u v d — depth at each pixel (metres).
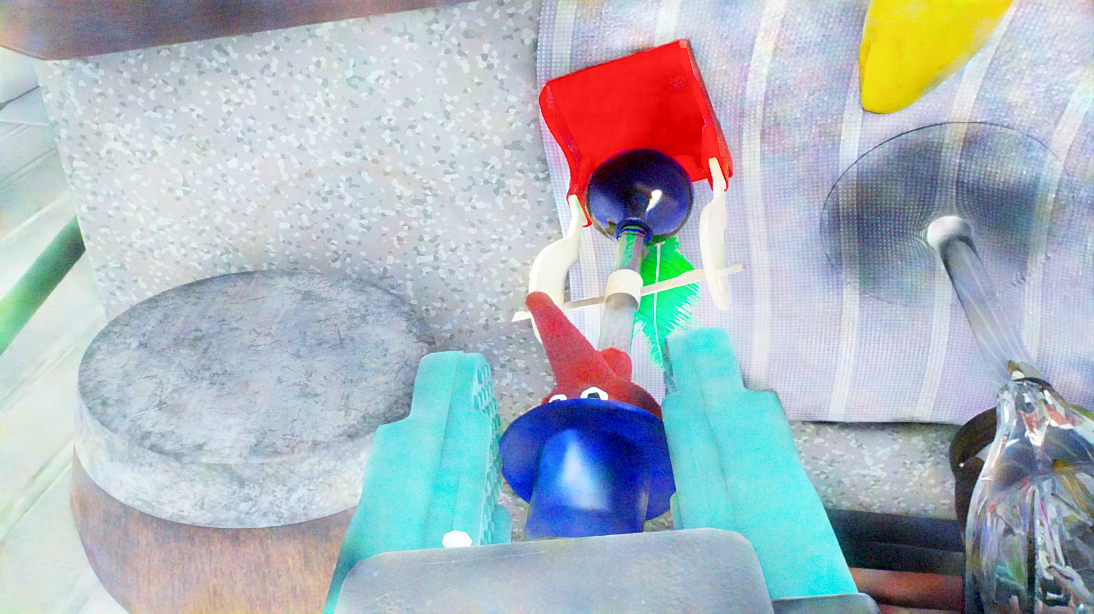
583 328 0.349
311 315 0.313
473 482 0.128
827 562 0.105
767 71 0.279
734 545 0.069
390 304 0.323
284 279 0.331
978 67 0.270
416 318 0.317
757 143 0.294
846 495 0.385
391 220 0.333
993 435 0.332
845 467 0.375
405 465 0.132
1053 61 0.266
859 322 0.330
